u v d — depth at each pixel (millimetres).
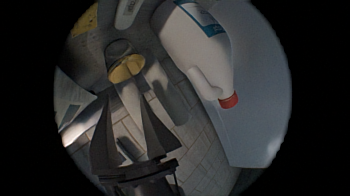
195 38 94
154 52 273
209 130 631
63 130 100
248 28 192
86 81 142
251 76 295
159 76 222
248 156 444
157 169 52
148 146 105
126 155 249
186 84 616
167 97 224
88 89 173
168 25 102
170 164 63
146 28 141
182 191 89
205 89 117
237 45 280
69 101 58
